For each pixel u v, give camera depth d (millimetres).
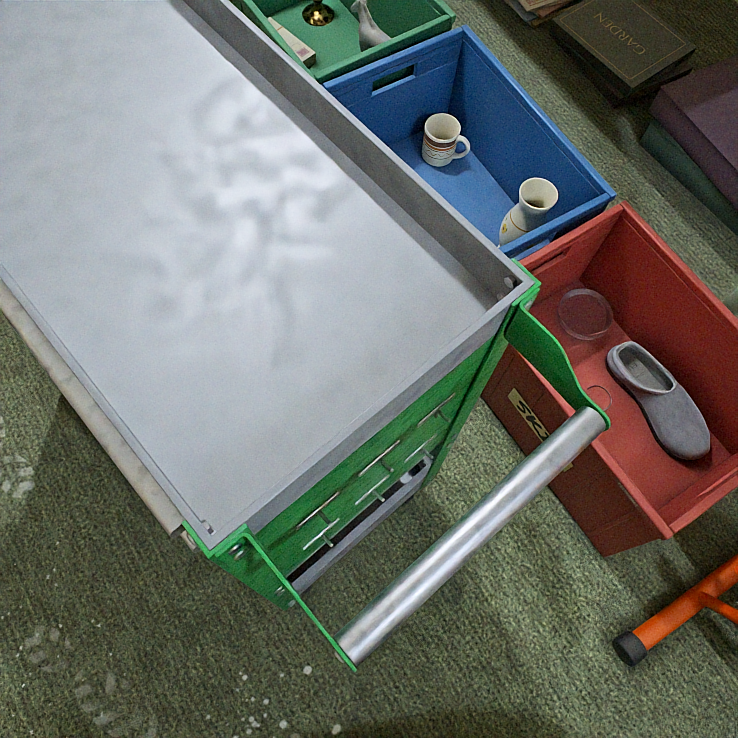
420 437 767
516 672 1166
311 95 664
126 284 615
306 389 582
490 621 1197
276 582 794
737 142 1467
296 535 675
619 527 1124
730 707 1158
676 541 1267
